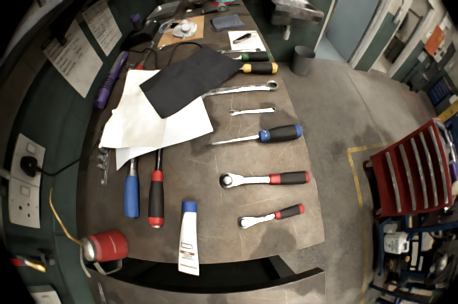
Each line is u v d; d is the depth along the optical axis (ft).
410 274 1.342
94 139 1.228
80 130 1.177
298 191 1.066
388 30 3.153
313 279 0.810
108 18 1.241
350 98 5.144
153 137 1.150
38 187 0.465
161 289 0.787
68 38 0.664
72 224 0.836
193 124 1.260
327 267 3.075
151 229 0.957
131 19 1.431
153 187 0.982
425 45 2.503
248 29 1.860
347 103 5.036
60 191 0.790
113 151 1.179
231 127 1.251
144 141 1.127
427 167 1.601
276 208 1.026
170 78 1.358
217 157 1.161
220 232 0.969
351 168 4.109
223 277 1.570
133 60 1.675
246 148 1.187
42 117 0.594
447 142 1.111
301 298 0.752
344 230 3.444
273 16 3.051
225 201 1.047
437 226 1.082
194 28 1.757
